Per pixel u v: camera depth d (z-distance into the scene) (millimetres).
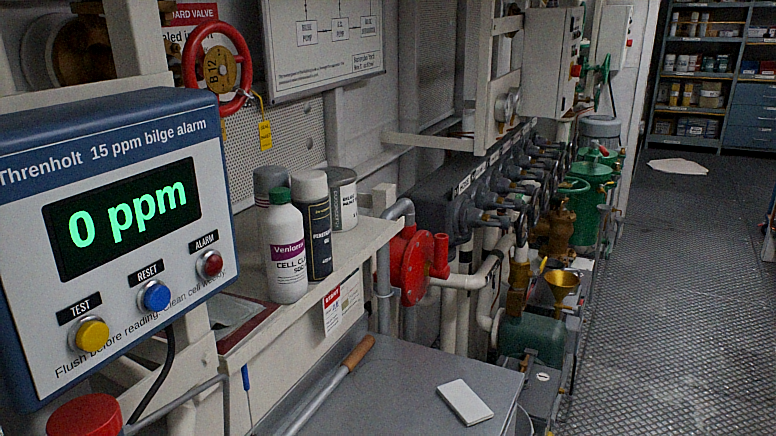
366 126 1827
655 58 6365
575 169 3040
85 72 818
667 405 2401
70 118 375
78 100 449
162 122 433
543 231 2918
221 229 514
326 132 1550
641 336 2888
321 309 1191
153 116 427
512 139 2151
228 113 760
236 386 962
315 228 936
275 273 890
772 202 3976
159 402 584
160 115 433
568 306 2069
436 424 1109
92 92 459
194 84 696
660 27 6236
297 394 1148
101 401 440
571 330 2277
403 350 1343
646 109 6595
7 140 335
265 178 934
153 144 429
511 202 1777
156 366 1153
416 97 1990
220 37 1072
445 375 1252
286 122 1376
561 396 2243
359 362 1301
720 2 5569
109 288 413
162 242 452
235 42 758
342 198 1165
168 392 594
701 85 5989
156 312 459
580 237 3139
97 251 398
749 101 5738
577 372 2621
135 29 493
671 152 6207
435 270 1454
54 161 359
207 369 645
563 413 2366
